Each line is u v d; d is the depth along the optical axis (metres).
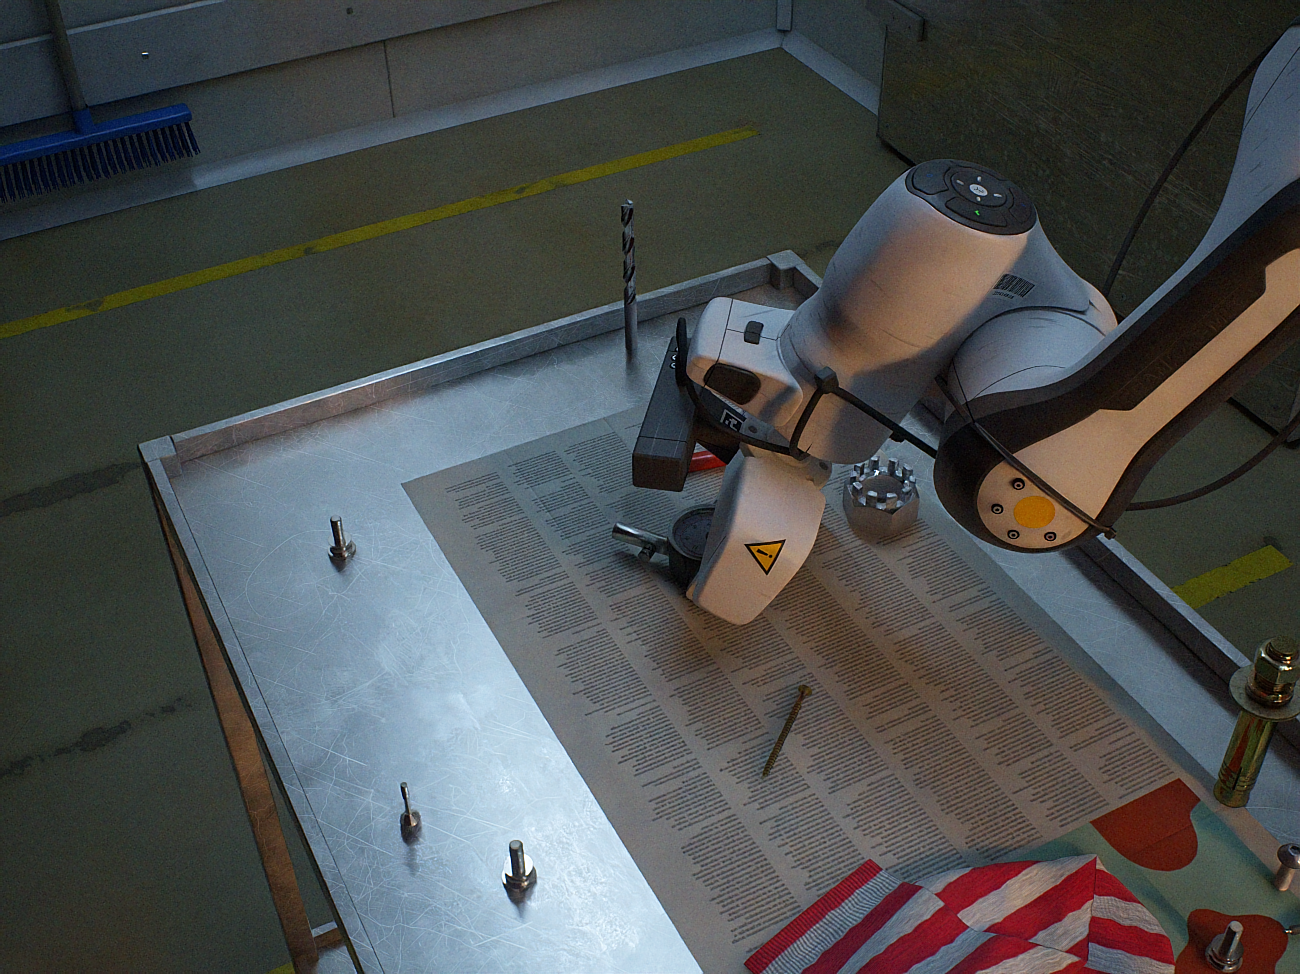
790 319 0.895
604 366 1.204
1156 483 2.412
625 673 0.955
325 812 0.877
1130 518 2.350
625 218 1.147
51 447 2.538
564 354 1.218
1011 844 0.850
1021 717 0.921
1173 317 0.727
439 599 1.009
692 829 0.863
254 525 1.069
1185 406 0.751
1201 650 0.950
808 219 3.048
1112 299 2.740
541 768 0.899
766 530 0.884
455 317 2.807
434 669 0.961
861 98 3.442
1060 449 0.765
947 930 0.791
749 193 3.131
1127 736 0.908
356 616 0.998
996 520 0.792
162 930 1.821
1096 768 0.890
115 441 2.547
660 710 0.931
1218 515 2.351
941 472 0.807
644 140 3.315
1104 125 2.615
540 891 0.834
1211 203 2.445
